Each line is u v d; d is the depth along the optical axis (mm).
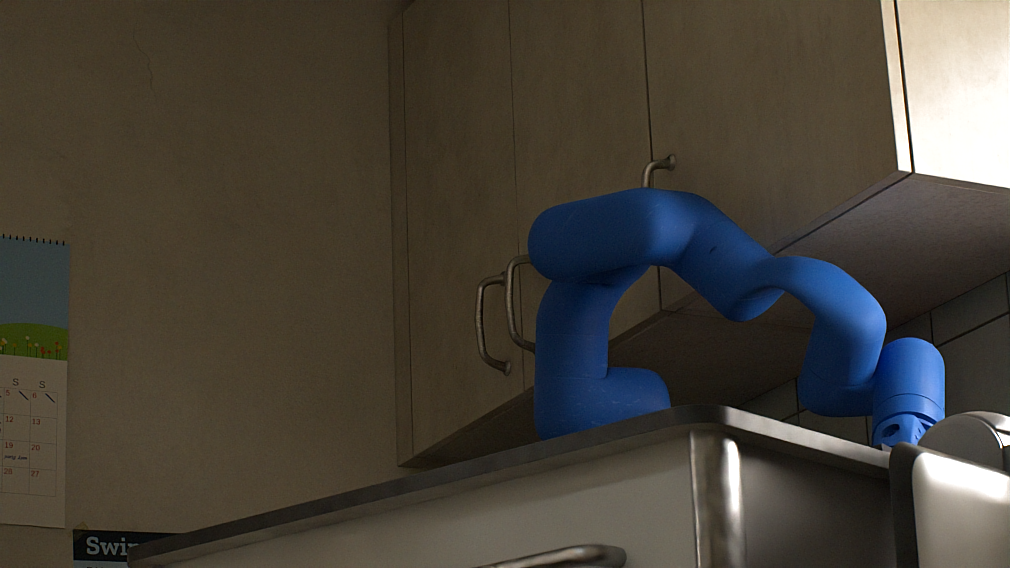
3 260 3281
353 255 3544
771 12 2633
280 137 3548
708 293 2516
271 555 1341
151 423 3313
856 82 2459
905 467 1094
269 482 3368
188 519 3293
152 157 3441
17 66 3385
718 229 2527
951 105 2431
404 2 3724
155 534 3263
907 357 2405
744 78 2672
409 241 3515
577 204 2569
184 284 3402
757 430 1156
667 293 2782
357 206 3572
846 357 2381
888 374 2397
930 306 2817
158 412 3323
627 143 2915
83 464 3247
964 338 2756
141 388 3322
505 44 3278
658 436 1153
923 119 2407
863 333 2367
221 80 3532
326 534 1314
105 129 3420
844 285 2405
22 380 3240
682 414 1134
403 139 3580
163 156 3450
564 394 2653
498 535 1225
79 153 3389
